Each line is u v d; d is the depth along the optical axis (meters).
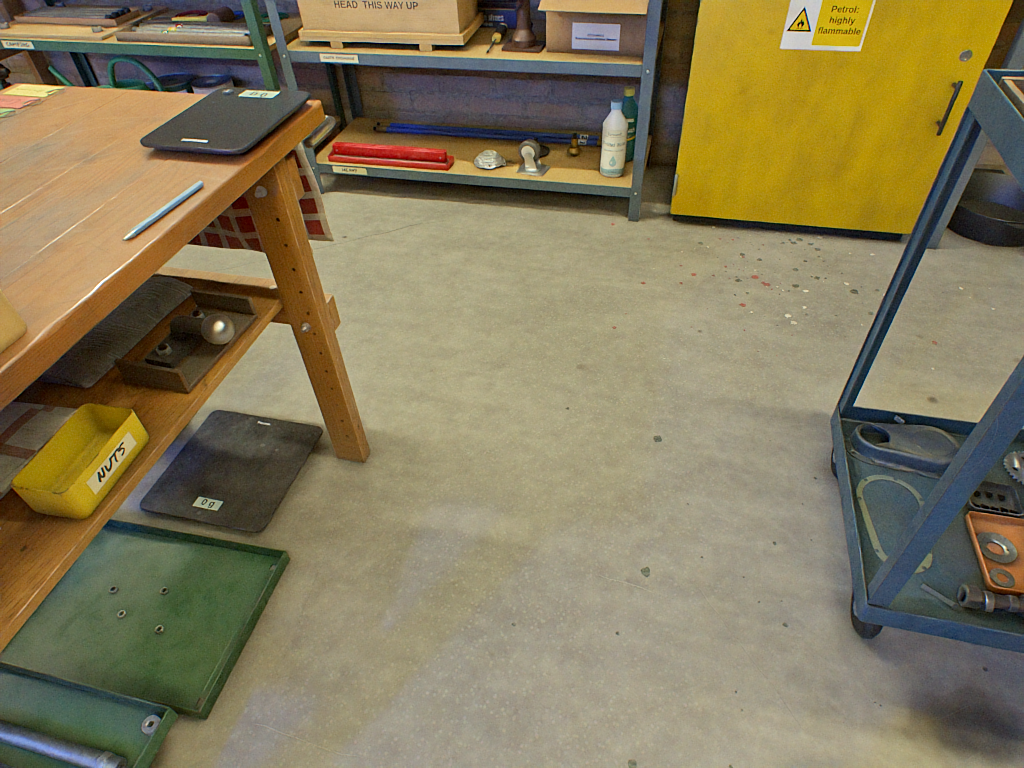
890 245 2.037
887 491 1.200
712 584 1.231
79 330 0.665
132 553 1.327
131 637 1.196
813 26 1.688
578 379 1.652
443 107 2.550
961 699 1.066
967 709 1.055
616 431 1.519
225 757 1.046
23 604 0.763
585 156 2.306
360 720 1.079
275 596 1.248
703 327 1.782
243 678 1.137
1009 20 1.942
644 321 1.811
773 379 1.624
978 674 1.094
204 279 1.244
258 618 1.213
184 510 1.374
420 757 1.035
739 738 1.037
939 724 1.040
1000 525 1.135
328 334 1.228
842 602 1.195
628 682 1.106
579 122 2.462
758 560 1.263
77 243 0.748
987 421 0.740
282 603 1.237
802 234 2.103
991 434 0.731
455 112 2.554
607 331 1.786
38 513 0.858
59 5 2.540
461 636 1.176
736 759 1.016
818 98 1.800
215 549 1.326
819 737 1.034
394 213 2.306
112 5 2.548
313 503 1.403
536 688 1.105
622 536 1.314
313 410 1.608
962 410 1.525
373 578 1.268
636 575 1.250
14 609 0.759
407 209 2.324
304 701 1.104
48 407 0.988
